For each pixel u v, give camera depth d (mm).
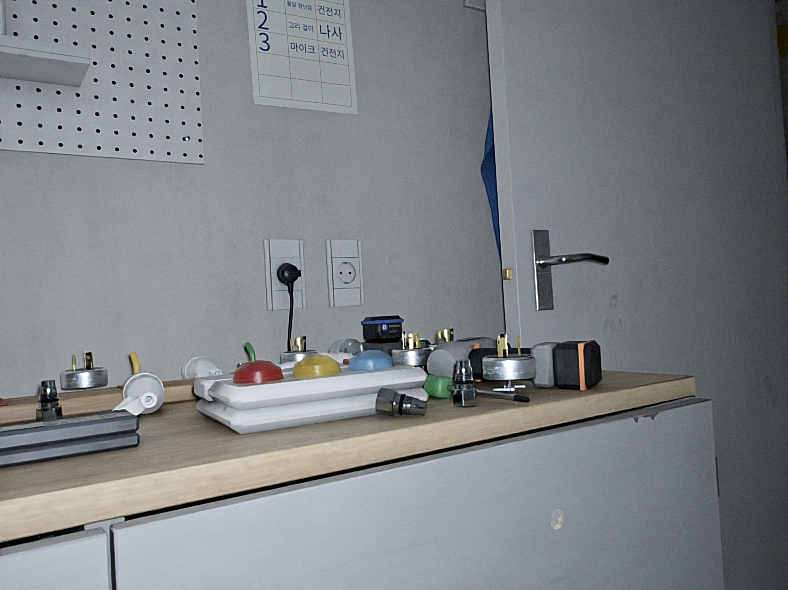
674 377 758
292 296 1113
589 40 1307
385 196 1260
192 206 1054
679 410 711
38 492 397
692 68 1481
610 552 637
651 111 1397
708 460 735
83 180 967
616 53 1347
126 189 999
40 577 371
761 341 1568
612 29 1345
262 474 468
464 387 628
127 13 991
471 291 1366
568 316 1237
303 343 993
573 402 649
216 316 1066
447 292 1331
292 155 1156
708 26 1522
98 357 965
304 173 1167
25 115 908
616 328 1304
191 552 418
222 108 1090
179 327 1032
